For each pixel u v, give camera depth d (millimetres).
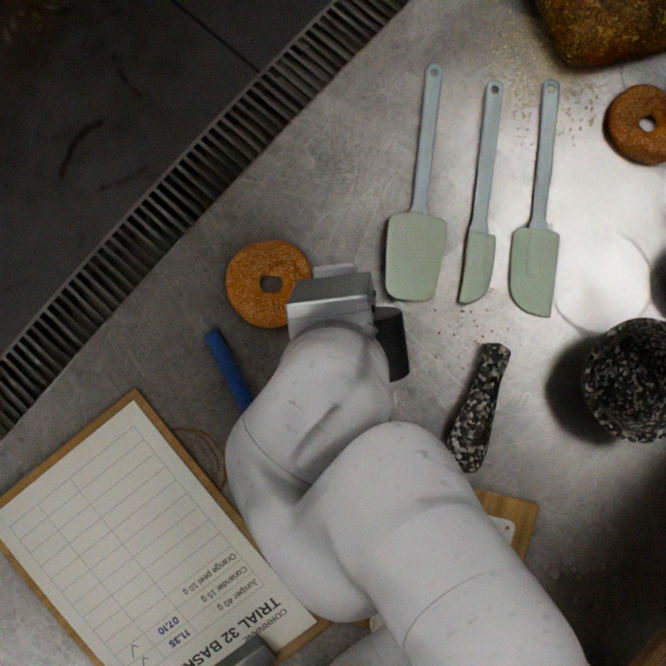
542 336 977
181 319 971
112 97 1888
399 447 522
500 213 982
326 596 522
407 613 460
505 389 974
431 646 441
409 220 963
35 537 953
